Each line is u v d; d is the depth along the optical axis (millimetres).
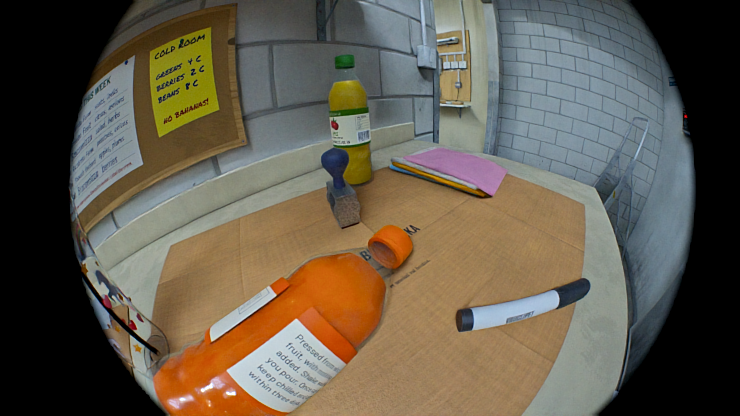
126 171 106
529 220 200
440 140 2227
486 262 155
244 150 302
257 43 240
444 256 170
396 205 258
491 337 91
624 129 608
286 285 78
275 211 257
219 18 148
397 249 128
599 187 983
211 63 183
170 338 53
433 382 71
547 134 1289
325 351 60
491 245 174
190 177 231
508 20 1032
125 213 114
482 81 1561
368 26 384
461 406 51
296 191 324
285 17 247
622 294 58
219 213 262
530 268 136
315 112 386
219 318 98
